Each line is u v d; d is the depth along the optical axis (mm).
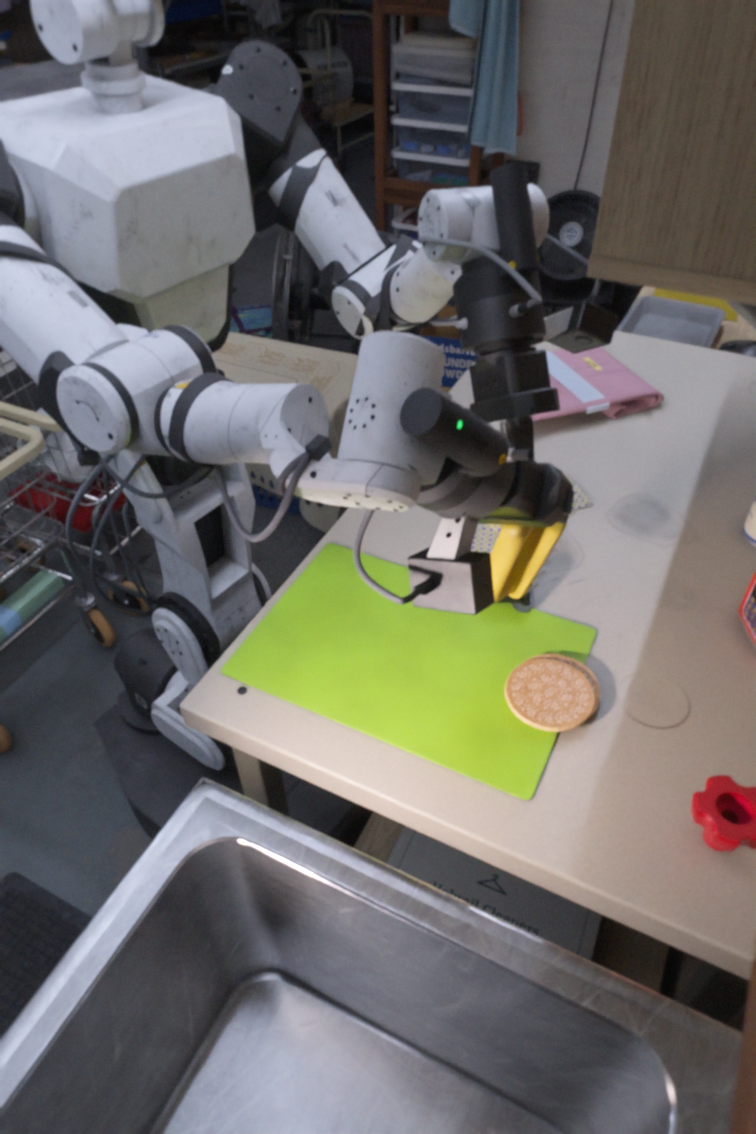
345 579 1004
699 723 830
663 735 819
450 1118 797
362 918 696
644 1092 606
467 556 621
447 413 499
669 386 1381
